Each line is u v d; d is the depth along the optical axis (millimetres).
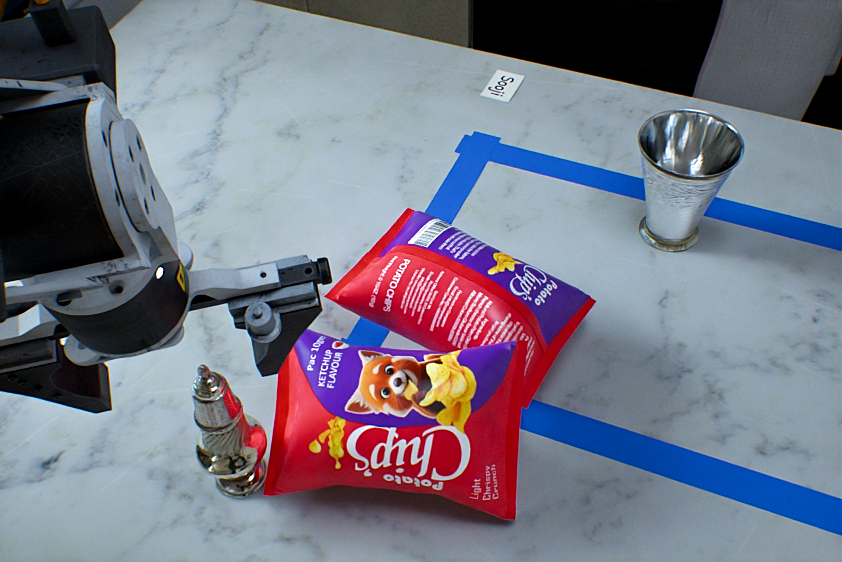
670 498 618
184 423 668
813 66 1252
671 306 727
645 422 658
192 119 899
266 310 415
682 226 743
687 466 633
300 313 435
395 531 608
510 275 653
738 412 661
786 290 735
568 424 658
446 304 641
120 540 609
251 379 692
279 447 619
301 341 611
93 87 318
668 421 658
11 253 304
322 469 588
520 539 602
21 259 307
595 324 717
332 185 831
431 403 576
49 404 682
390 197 818
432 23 1543
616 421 659
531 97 907
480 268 651
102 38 370
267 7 1026
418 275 650
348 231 792
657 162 755
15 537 613
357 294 661
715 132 730
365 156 856
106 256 317
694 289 738
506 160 846
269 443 655
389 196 819
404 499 623
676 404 667
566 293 674
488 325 632
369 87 925
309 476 593
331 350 601
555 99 904
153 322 381
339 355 598
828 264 752
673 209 724
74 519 620
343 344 612
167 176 845
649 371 687
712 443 645
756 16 1235
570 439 650
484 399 588
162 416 672
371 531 608
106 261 317
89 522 618
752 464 633
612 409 666
